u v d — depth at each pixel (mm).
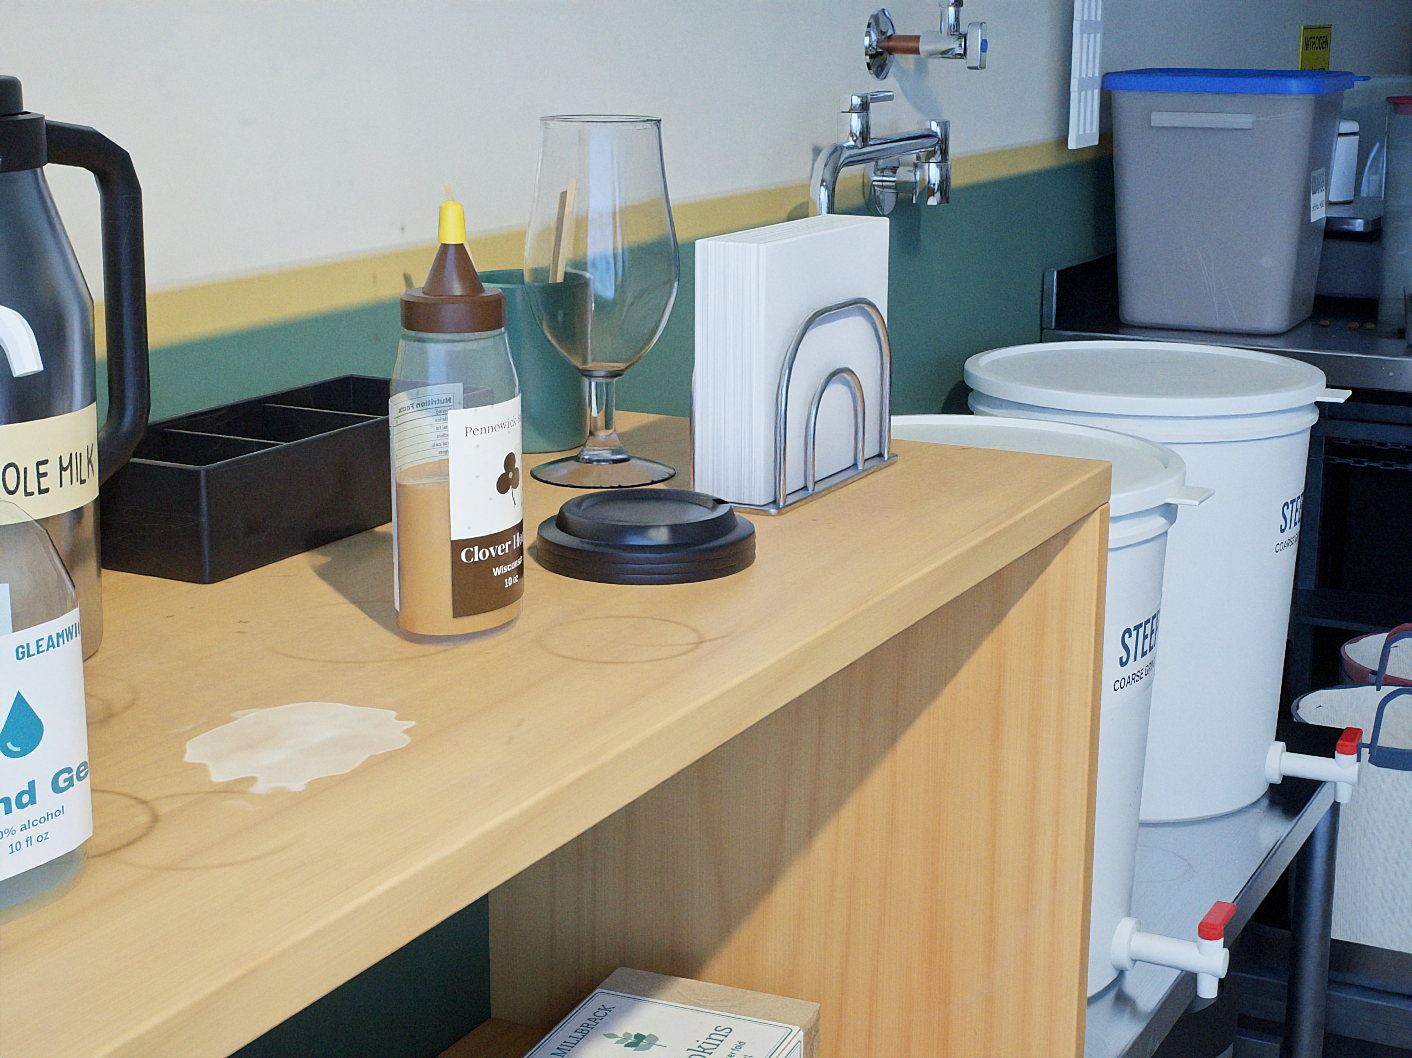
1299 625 3442
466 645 840
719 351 1044
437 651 832
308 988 587
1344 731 1961
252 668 810
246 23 1128
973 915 1251
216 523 921
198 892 609
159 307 1094
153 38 1069
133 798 679
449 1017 1384
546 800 688
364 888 612
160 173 1084
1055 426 1684
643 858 1348
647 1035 1183
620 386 1511
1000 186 2120
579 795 706
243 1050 1201
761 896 1314
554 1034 1184
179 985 552
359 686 790
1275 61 3004
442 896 641
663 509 973
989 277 2121
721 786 1312
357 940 605
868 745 1260
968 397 1965
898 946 1278
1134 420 1809
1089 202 2364
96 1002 542
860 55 1800
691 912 1340
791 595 912
